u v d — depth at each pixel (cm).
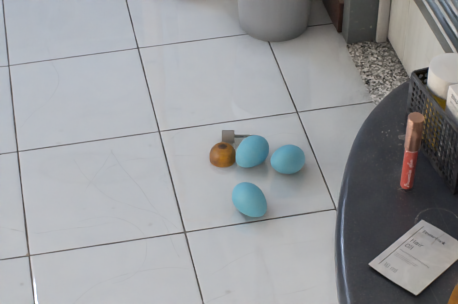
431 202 117.2
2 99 244.6
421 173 120.5
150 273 206.4
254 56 255.3
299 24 258.1
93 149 232.1
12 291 203.2
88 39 260.8
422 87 118.7
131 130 236.4
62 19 267.0
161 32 262.5
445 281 108.9
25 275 206.1
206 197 221.2
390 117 127.5
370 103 242.5
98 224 215.9
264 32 257.6
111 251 210.6
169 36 261.3
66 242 212.3
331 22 265.1
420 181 119.6
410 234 113.4
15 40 260.9
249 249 210.7
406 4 241.5
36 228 215.1
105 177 225.7
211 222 216.1
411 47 242.6
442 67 117.5
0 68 252.9
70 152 231.4
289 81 248.4
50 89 247.0
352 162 122.1
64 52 257.1
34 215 217.8
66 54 256.5
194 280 205.0
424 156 122.5
